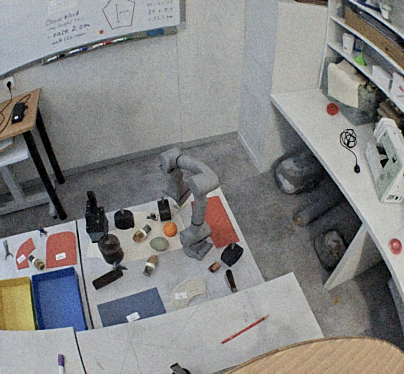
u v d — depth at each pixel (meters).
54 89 2.109
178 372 0.714
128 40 1.944
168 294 1.235
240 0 2.034
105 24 1.871
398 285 1.195
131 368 0.799
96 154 2.657
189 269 1.309
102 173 2.711
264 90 2.230
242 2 2.051
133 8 1.851
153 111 2.546
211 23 2.125
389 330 1.660
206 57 2.323
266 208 2.446
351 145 1.808
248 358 0.821
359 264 1.839
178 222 1.464
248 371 0.266
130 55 2.139
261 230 2.316
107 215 1.494
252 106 2.489
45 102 2.152
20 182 2.564
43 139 2.268
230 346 0.850
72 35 1.838
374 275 2.005
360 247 1.597
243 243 1.388
